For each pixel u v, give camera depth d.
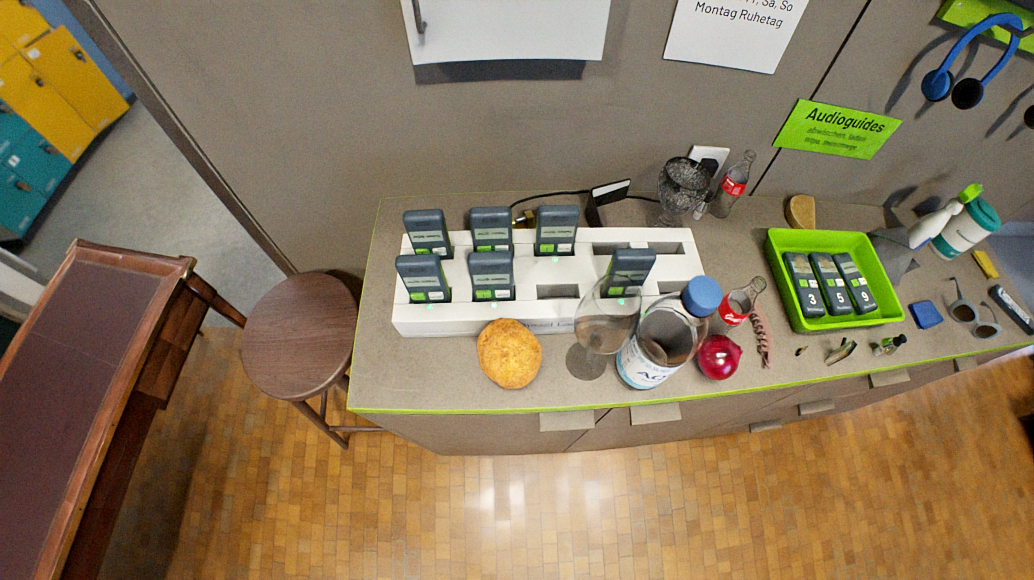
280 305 0.855
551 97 0.605
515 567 1.188
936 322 0.644
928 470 1.257
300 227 0.865
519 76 0.567
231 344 1.572
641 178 0.781
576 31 0.438
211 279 1.744
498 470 1.359
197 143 0.606
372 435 1.409
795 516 1.227
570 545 1.226
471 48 0.456
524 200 0.787
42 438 0.629
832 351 0.626
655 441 1.232
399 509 1.279
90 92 2.178
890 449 1.322
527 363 0.539
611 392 0.605
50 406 0.670
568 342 0.646
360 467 1.347
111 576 1.027
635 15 0.471
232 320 1.134
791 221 0.767
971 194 0.552
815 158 0.701
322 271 1.045
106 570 1.035
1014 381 1.434
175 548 1.122
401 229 0.757
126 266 0.888
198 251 1.834
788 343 0.641
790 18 0.441
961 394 1.421
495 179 0.776
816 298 0.658
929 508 1.176
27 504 0.550
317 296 0.868
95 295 0.838
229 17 0.413
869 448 1.333
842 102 0.567
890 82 0.512
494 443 0.985
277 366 0.782
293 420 1.421
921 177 0.720
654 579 1.154
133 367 0.738
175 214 1.980
